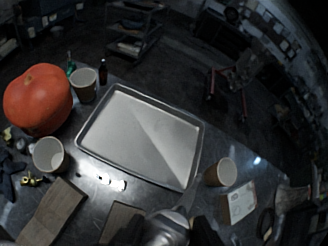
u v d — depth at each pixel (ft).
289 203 1.096
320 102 6.398
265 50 3.257
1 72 4.964
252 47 3.955
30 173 1.085
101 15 9.662
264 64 3.922
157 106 1.905
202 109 5.986
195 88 6.606
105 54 6.323
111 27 5.269
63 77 1.232
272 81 9.693
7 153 1.086
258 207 1.387
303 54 5.692
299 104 4.451
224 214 1.277
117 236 0.194
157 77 6.412
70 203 0.929
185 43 9.158
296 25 4.221
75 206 0.928
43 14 4.952
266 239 1.033
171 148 1.666
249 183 1.418
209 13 8.034
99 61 6.299
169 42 8.626
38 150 1.072
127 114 1.784
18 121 0.947
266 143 5.985
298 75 7.907
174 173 1.517
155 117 1.841
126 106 1.841
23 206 0.964
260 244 0.998
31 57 5.824
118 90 1.933
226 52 10.154
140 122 1.763
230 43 9.163
